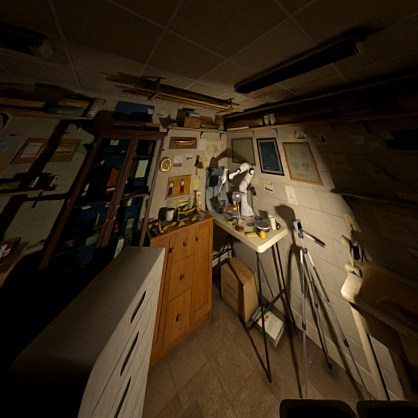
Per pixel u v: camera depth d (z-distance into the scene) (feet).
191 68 4.448
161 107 8.164
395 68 4.400
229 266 5.843
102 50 3.632
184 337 4.234
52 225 4.328
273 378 3.515
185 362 3.771
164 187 6.568
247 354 3.921
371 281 3.323
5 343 2.801
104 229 4.159
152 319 3.160
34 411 1.598
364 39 3.238
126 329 2.349
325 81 5.283
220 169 8.743
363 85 5.078
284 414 1.453
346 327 3.860
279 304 5.036
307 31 3.013
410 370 3.076
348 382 3.460
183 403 3.168
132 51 3.665
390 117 4.264
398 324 2.516
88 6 2.495
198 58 3.945
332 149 5.367
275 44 3.399
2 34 2.803
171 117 8.284
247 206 6.795
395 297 2.969
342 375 3.566
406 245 3.589
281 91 6.239
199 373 3.589
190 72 4.687
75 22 2.817
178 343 4.115
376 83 4.828
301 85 5.698
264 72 4.534
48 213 4.375
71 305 2.439
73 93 5.983
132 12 2.595
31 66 4.371
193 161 7.969
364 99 4.635
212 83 5.493
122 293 2.642
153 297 3.226
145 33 3.083
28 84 5.284
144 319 2.859
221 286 5.541
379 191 4.201
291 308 4.777
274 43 3.367
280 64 4.140
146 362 2.890
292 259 5.197
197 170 7.889
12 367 1.778
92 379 1.747
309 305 4.507
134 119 7.010
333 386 3.401
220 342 4.160
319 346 4.077
